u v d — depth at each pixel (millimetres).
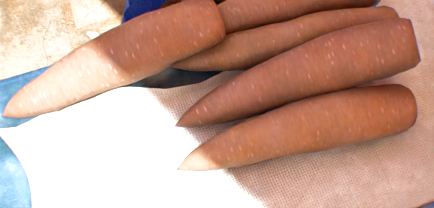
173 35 559
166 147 581
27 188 566
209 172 570
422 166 570
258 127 545
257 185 564
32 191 559
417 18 645
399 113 550
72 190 563
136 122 594
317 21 586
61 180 567
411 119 557
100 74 556
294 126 540
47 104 572
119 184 565
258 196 559
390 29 535
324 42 551
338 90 559
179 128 590
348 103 544
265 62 571
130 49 553
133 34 556
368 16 596
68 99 571
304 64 549
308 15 598
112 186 564
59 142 584
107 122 593
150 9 901
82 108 599
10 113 587
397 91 559
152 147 581
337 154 577
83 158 577
